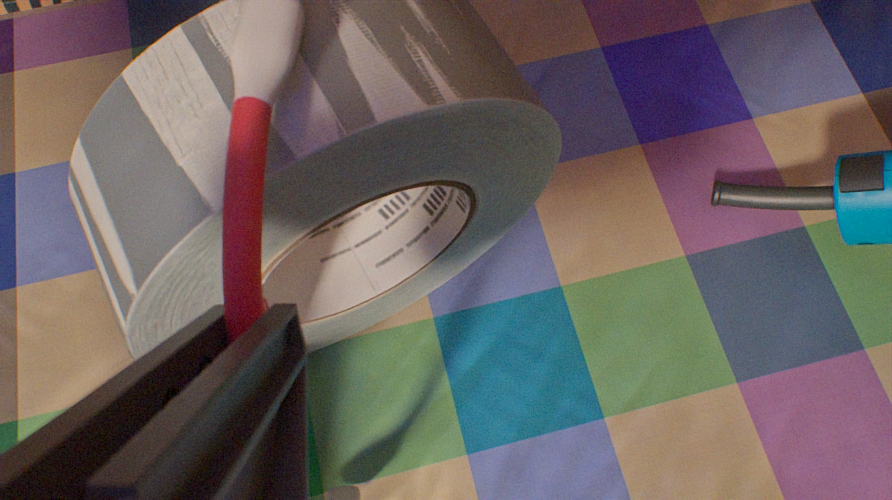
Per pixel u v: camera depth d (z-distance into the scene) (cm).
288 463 11.6
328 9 15.1
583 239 28.6
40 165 30.0
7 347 26.9
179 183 14.0
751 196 27.8
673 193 29.4
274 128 13.8
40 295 27.7
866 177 24.2
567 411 26.0
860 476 25.1
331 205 16.0
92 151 15.7
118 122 15.1
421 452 25.4
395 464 25.3
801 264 28.2
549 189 29.5
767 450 25.4
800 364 26.6
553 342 27.0
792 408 26.0
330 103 13.9
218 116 14.1
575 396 26.2
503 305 27.6
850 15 33.0
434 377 26.5
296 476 11.5
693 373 26.5
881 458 25.3
